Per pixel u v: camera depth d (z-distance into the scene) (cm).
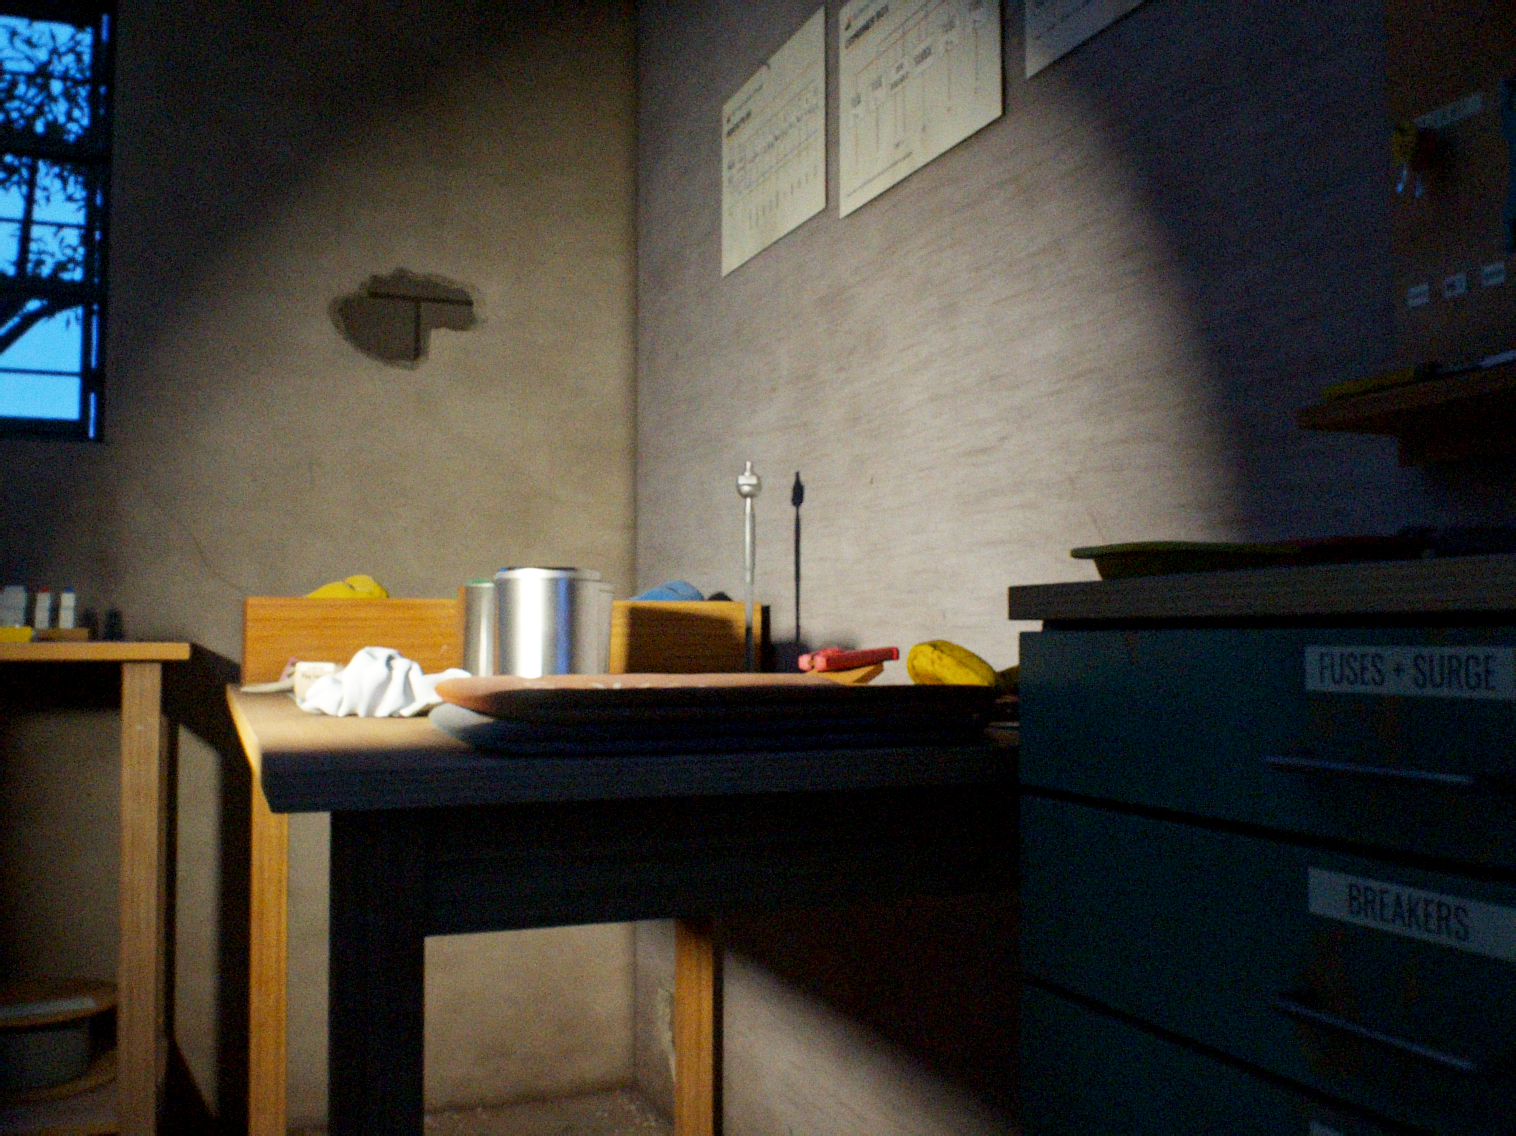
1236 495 113.2
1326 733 61.5
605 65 273.1
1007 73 147.6
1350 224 102.1
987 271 150.1
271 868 193.2
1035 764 83.1
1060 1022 80.1
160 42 242.6
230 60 246.8
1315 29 105.6
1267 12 110.5
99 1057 215.1
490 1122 246.5
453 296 261.6
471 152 262.5
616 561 269.5
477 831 78.6
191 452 241.6
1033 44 141.5
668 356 253.4
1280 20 109.1
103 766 234.0
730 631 200.8
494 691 84.3
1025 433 142.6
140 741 185.0
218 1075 238.6
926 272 163.2
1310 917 62.2
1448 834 55.3
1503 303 87.3
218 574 242.3
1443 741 55.6
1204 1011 68.6
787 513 200.9
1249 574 65.9
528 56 267.4
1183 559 79.4
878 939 171.5
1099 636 77.4
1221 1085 67.4
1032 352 141.7
